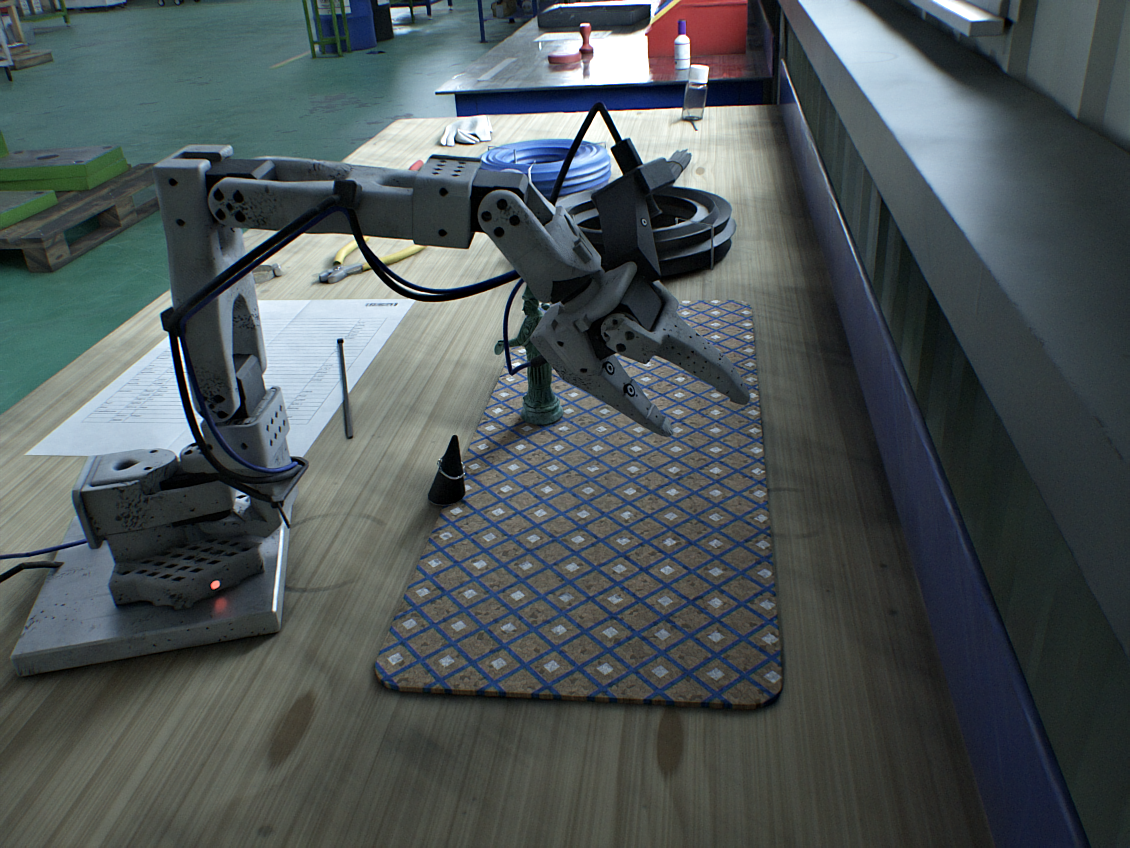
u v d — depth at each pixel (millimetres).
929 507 545
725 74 2140
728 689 504
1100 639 770
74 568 616
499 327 960
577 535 634
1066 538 404
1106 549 363
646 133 1676
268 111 6778
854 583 578
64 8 13806
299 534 662
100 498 566
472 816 449
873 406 735
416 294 533
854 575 585
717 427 747
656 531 632
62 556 629
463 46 9145
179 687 538
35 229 3998
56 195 4411
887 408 677
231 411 540
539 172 1304
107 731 512
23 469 769
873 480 674
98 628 561
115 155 4679
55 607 582
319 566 628
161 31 12372
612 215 537
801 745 473
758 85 2125
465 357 902
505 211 479
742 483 676
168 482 581
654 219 1198
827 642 535
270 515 585
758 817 438
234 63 9155
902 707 490
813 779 455
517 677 522
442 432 777
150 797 471
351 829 447
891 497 655
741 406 775
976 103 882
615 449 728
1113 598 357
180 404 853
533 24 3220
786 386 808
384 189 487
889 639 534
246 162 510
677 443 730
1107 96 782
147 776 483
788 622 552
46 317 3436
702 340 523
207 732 506
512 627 558
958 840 421
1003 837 404
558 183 574
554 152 1434
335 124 6204
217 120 6603
